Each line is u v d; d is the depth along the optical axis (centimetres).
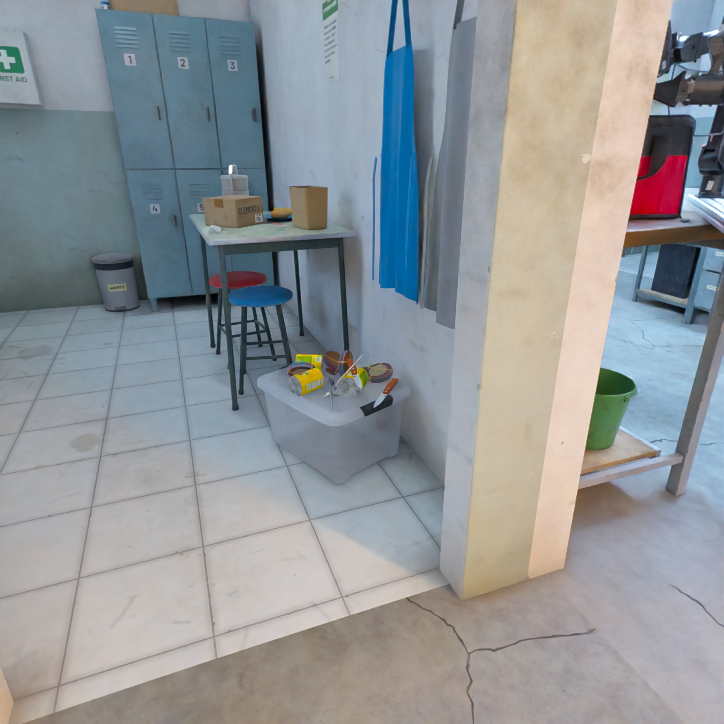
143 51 315.0
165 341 314.0
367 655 118.5
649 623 126.5
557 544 138.0
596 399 157.2
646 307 373.4
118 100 319.2
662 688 111.7
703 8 483.7
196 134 339.9
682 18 479.8
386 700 109.0
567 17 87.0
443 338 163.1
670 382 254.5
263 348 301.9
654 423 216.9
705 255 321.4
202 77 330.0
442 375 167.3
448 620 127.0
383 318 208.3
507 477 122.1
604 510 165.1
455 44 124.3
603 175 100.9
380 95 181.7
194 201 353.7
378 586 136.8
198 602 132.6
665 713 106.9
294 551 148.9
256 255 381.2
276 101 325.3
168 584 138.2
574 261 106.0
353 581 138.4
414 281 166.5
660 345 301.8
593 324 114.1
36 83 326.6
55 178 355.1
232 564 144.5
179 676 114.4
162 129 332.4
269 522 160.5
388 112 163.9
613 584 137.4
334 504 168.3
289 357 243.7
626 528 157.4
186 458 194.3
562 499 132.0
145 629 125.6
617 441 171.6
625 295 404.1
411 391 192.4
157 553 148.8
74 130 349.4
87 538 155.0
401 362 197.4
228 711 107.3
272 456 195.0
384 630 124.5
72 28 330.9
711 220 131.8
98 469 188.3
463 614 128.6
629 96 96.6
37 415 227.2
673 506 167.0
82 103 345.8
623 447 168.1
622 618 127.7
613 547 150.0
